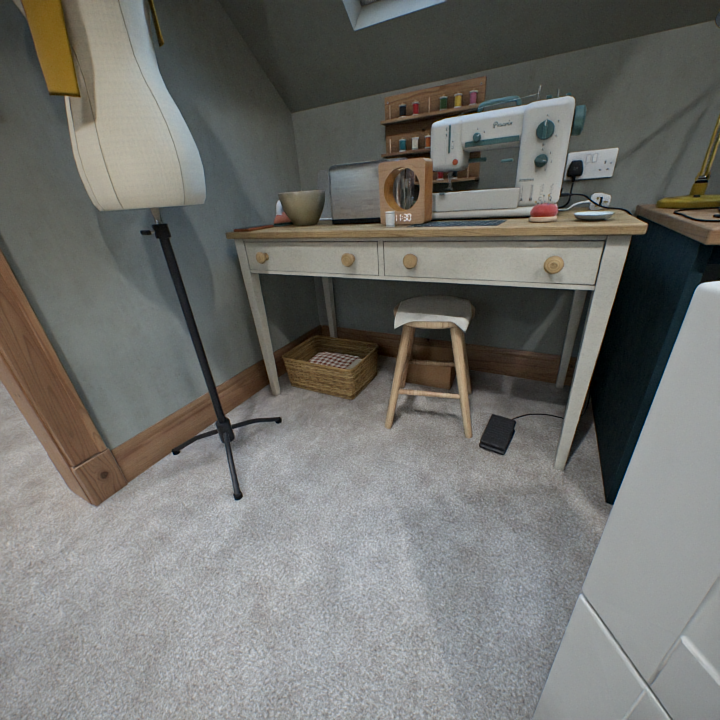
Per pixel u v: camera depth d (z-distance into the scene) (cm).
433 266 97.1
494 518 92.7
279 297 169.2
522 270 86.8
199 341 103.0
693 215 77.0
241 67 130.5
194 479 113.5
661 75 100.5
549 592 75.1
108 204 75.8
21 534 98.3
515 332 152.6
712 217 71.6
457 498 99.5
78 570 87.1
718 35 92.8
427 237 94.4
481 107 100.2
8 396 176.1
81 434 99.6
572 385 93.7
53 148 86.1
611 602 35.6
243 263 130.8
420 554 84.9
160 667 67.5
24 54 79.1
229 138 130.5
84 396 100.5
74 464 99.2
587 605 39.6
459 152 100.8
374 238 101.8
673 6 91.4
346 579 80.6
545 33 104.2
